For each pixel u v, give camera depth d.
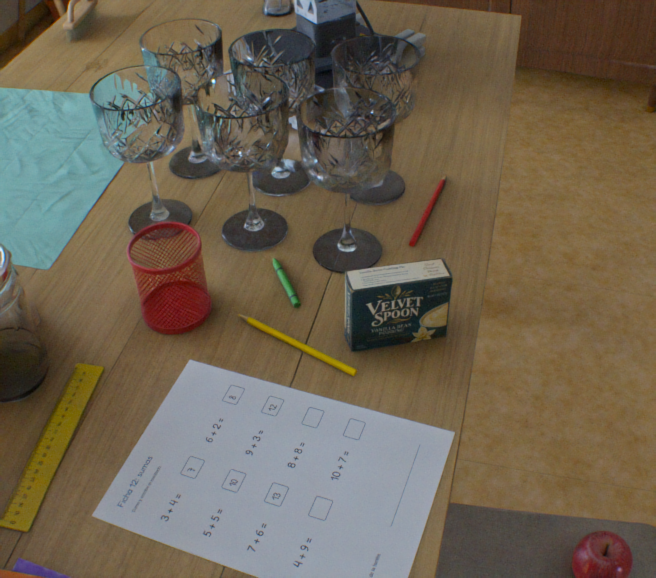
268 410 0.814
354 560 0.688
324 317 0.910
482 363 1.841
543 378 1.802
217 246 1.007
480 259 0.976
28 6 3.256
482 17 1.490
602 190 2.320
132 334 0.899
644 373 1.800
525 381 1.797
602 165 2.416
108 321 0.914
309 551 0.696
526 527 1.022
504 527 1.023
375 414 0.807
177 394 0.832
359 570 0.681
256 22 1.492
